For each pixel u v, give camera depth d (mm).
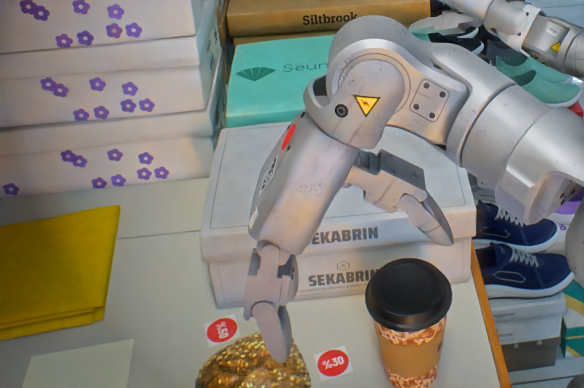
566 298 1737
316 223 455
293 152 452
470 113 427
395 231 816
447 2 1000
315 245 812
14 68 933
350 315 836
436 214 498
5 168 998
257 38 1241
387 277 729
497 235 1694
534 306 1578
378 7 1239
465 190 845
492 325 821
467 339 805
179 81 974
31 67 935
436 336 713
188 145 1021
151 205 1002
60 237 939
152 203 1006
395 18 1253
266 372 730
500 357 785
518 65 2437
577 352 1715
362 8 1236
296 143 455
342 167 455
